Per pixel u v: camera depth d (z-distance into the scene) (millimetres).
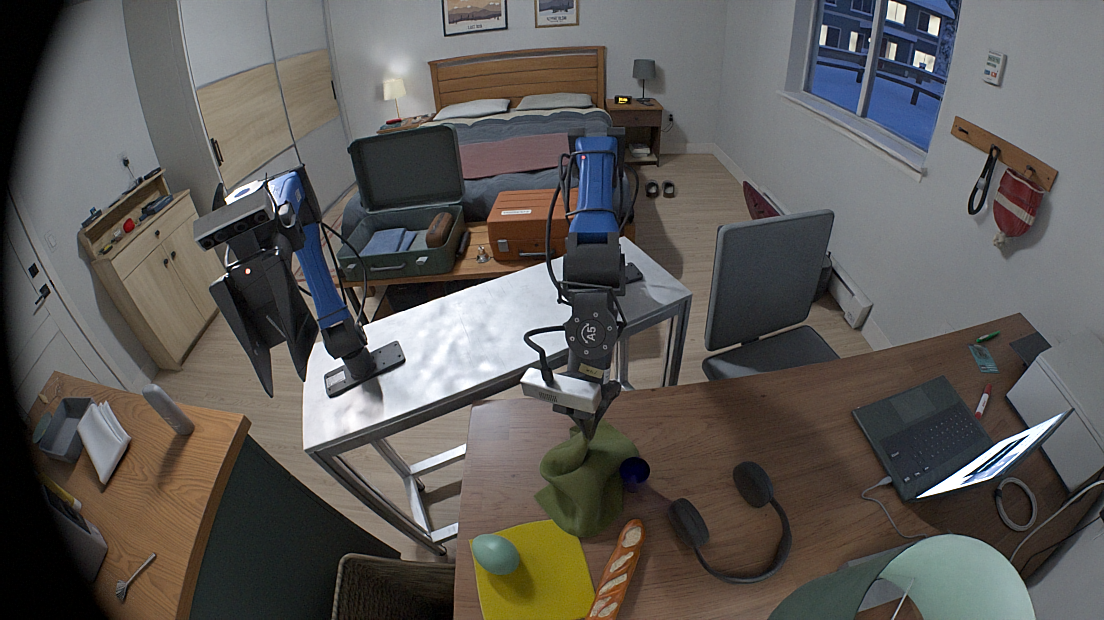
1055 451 477
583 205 524
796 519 526
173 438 366
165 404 340
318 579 517
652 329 1938
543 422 684
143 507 236
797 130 2406
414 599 758
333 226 2757
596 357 418
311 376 674
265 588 359
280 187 458
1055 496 423
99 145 770
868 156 1748
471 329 831
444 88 3222
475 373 732
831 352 1202
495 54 3104
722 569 468
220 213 235
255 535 397
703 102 3738
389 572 641
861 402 710
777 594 427
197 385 1313
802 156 2394
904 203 1534
